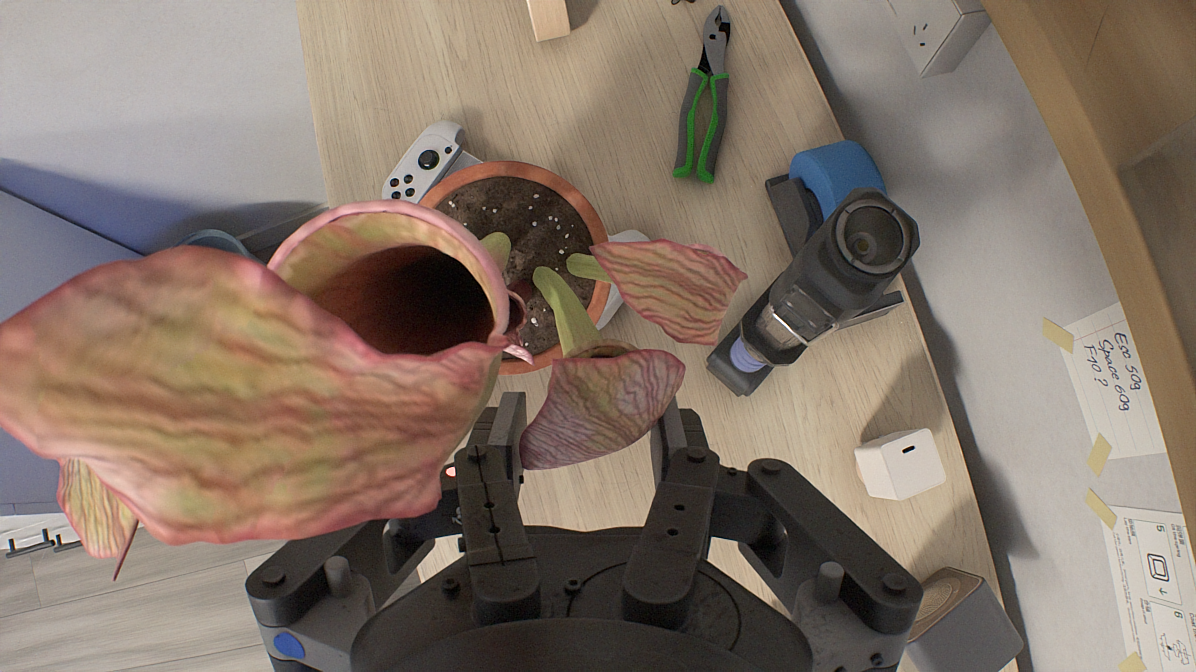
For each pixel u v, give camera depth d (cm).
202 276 5.6
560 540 14.0
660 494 14.5
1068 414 46.2
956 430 66.5
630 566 11.9
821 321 30.8
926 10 43.3
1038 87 20.4
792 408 61.1
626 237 60.9
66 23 66.7
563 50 68.1
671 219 64.5
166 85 85.9
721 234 64.0
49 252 97.6
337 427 7.4
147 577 136.1
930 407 60.3
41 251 95.5
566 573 13.0
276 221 138.3
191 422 5.8
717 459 16.9
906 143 59.4
